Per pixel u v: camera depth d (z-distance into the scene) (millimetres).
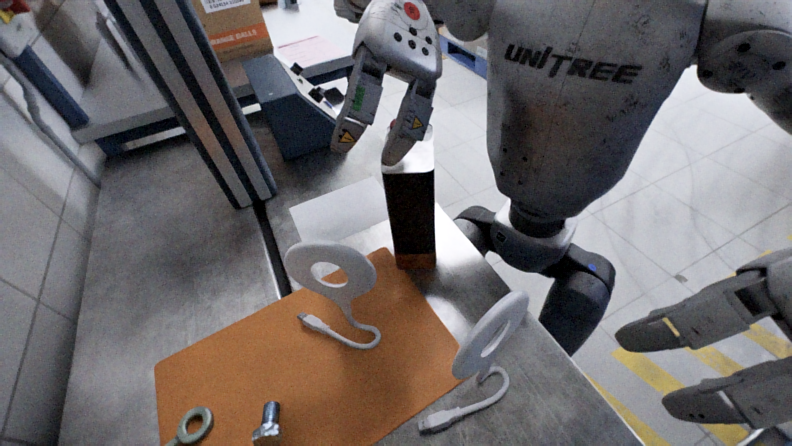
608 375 1143
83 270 644
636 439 375
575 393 410
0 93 629
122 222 676
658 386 1109
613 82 349
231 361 467
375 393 425
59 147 712
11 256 506
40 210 602
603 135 390
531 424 392
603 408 397
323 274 555
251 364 462
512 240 611
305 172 737
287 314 509
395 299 511
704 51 325
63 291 575
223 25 952
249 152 610
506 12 386
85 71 1015
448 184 1839
